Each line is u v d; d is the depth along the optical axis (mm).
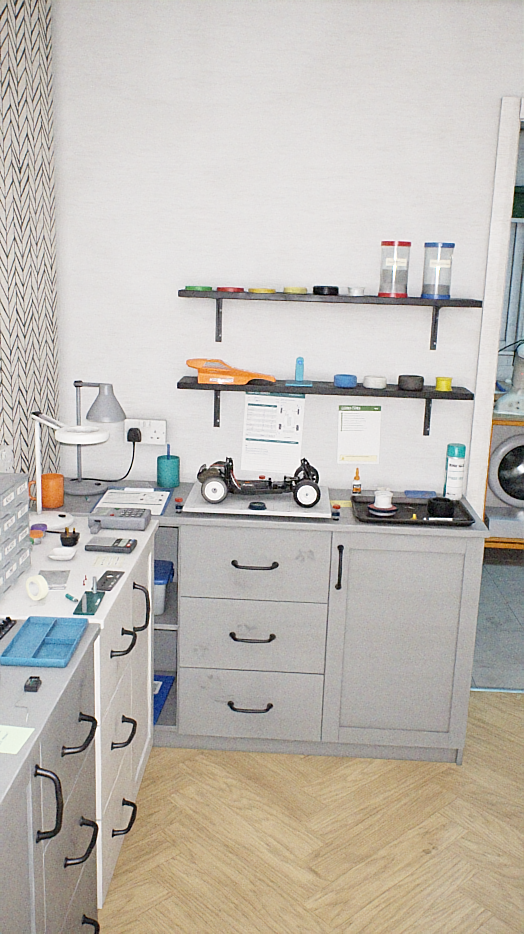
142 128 2810
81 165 2844
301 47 2734
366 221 2846
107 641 1971
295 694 2759
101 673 1921
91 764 1867
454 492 2930
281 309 2923
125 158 2833
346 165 2809
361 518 2623
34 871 1458
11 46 2393
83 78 2783
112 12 2735
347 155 2802
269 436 3024
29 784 1415
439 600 2675
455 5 2688
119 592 2028
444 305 2732
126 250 2900
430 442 3005
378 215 2840
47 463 2919
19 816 1386
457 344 2924
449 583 2661
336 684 2745
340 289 2899
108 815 2069
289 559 2657
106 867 2072
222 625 2716
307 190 2832
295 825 2482
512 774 2773
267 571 2669
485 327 2895
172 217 2870
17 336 2549
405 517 2708
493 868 2331
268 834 2439
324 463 3038
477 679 3413
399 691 2750
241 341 2953
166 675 3171
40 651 1695
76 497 2811
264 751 2846
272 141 2802
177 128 2805
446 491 2943
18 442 2600
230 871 2285
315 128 2787
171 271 2910
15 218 2487
